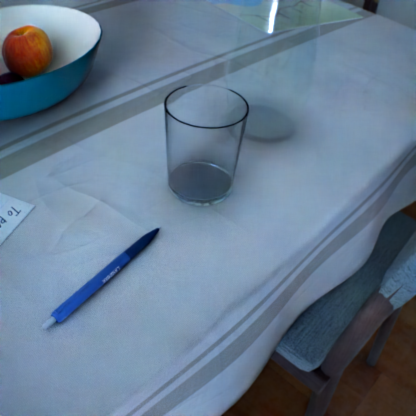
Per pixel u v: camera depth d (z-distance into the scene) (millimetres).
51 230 399
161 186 454
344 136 547
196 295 358
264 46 736
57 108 552
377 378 1082
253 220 427
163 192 448
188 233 409
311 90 631
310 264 455
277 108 585
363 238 553
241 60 687
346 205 456
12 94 448
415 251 451
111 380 298
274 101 598
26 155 478
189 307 349
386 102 625
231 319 356
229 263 386
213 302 354
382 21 906
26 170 459
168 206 433
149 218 420
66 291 351
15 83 438
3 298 340
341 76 675
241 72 656
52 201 427
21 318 328
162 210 429
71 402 282
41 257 375
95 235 399
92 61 531
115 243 394
